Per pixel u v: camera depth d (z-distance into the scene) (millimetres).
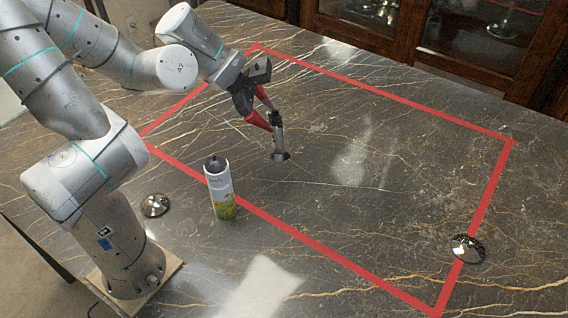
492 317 918
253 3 2269
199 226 1093
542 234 1061
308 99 1440
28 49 644
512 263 1007
